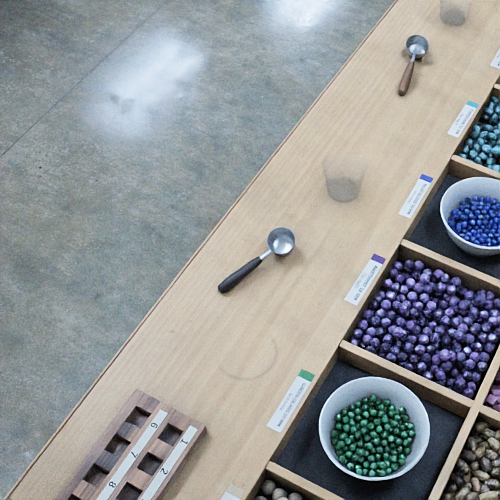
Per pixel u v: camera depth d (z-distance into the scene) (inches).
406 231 49.24
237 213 49.36
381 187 51.22
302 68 109.86
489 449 41.57
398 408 42.47
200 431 40.00
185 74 108.00
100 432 40.38
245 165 98.72
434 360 44.53
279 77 108.54
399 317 46.58
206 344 43.78
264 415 41.46
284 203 50.02
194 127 102.15
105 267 88.62
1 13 114.00
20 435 76.34
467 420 41.90
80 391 79.50
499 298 47.21
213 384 42.36
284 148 52.81
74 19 113.89
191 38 112.53
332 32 114.80
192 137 101.09
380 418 42.00
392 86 56.93
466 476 40.91
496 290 47.51
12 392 78.99
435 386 43.03
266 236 48.42
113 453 39.51
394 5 62.55
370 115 55.06
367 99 56.00
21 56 108.67
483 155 54.04
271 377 42.80
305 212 49.68
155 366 42.81
